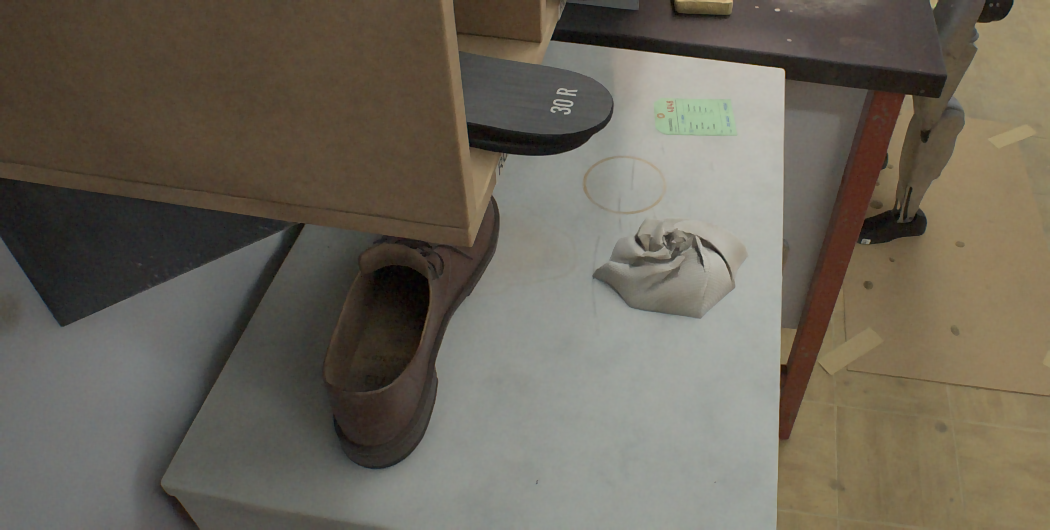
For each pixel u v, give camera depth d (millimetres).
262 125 338
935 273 1962
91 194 416
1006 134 2355
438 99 316
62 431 523
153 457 628
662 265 733
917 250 2013
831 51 1039
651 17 1074
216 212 410
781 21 1083
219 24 305
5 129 362
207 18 304
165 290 622
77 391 535
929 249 2017
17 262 469
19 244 456
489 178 388
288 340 691
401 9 290
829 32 1070
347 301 629
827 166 1203
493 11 458
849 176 1159
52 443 515
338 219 371
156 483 635
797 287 1387
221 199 373
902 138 2319
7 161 378
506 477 614
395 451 604
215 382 659
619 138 899
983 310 1887
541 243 784
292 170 353
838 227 1226
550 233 794
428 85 312
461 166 339
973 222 2092
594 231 799
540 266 764
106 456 571
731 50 1034
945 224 2082
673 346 707
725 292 747
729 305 742
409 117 324
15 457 483
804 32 1067
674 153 885
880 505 1541
